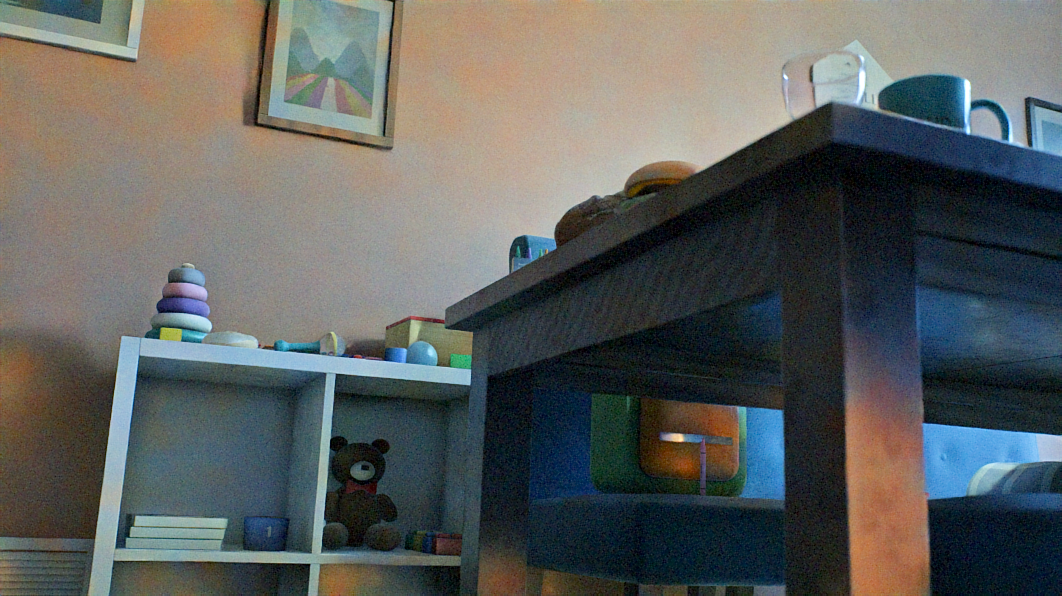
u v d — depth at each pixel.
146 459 1.877
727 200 0.845
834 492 0.709
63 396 1.858
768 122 2.659
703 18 2.633
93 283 1.914
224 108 2.077
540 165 2.355
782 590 2.412
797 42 2.751
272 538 1.700
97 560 1.533
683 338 1.513
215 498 1.913
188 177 2.022
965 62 3.009
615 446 1.690
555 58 2.426
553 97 2.404
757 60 2.682
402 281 2.166
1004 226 0.806
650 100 2.517
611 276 1.080
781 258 0.801
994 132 3.005
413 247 2.190
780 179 0.787
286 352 1.706
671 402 1.699
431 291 2.188
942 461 2.221
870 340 0.730
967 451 2.241
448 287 2.206
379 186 2.184
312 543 1.670
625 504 1.477
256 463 1.955
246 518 1.711
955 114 0.873
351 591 1.984
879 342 0.733
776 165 0.763
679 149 2.526
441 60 2.300
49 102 1.941
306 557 1.662
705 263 0.905
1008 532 0.807
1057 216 0.834
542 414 1.860
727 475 1.722
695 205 0.868
